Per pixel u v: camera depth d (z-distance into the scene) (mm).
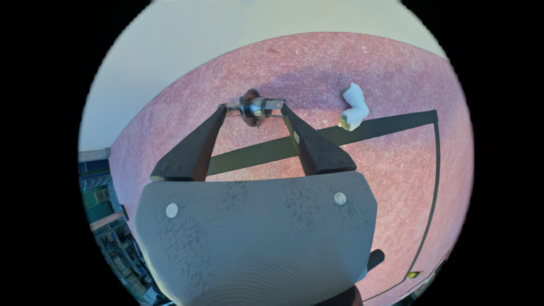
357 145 141
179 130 159
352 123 116
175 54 100
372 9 63
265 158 152
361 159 142
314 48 130
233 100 148
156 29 51
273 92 143
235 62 142
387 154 137
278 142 149
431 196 132
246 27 103
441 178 125
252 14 85
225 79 145
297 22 106
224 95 148
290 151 149
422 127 123
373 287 167
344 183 50
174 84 152
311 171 70
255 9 78
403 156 134
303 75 137
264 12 85
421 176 132
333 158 70
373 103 132
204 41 103
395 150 135
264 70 140
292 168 151
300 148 86
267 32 120
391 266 156
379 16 70
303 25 112
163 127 162
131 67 70
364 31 110
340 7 74
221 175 160
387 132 134
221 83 146
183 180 52
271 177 154
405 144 132
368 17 79
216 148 156
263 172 154
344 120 133
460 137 102
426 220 137
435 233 135
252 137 151
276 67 139
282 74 139
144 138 170
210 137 81
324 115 141
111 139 171
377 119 134
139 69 83
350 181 51
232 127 152
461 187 111
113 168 203
